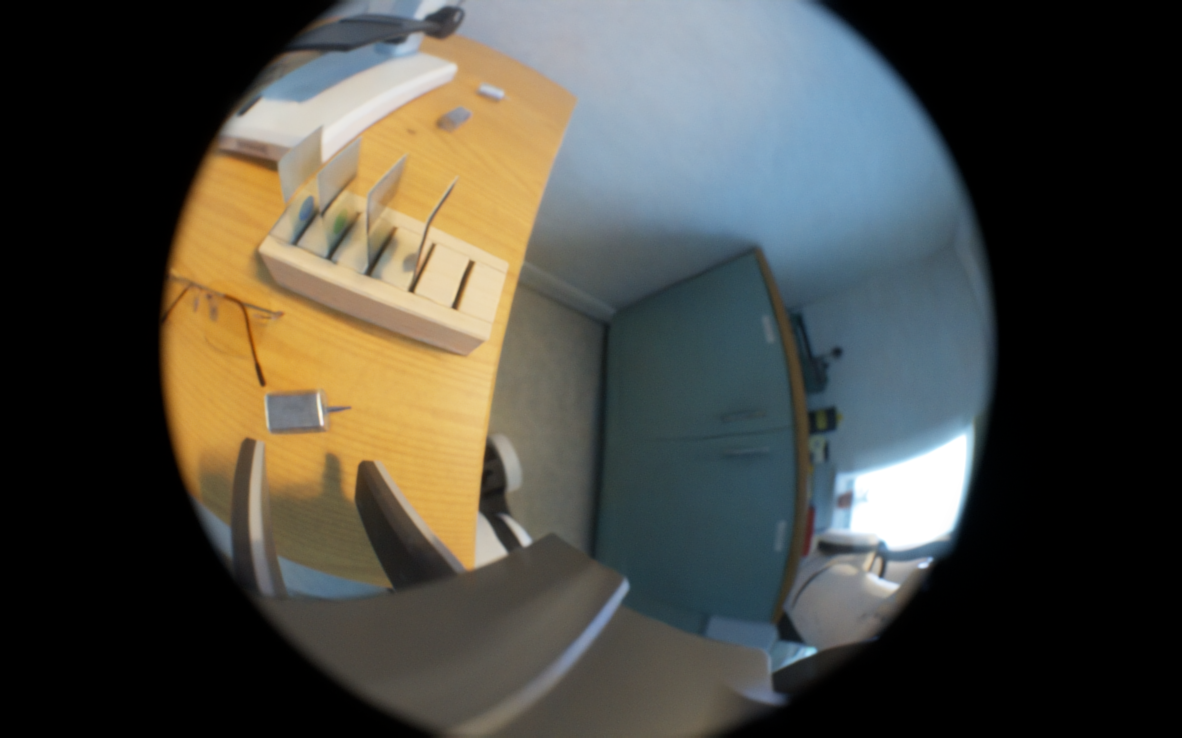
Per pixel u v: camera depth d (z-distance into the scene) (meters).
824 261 0.716
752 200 0.595
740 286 0.789
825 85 0.161
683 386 0.867
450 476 0.112
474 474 0.121
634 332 1.151
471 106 0.186
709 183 0.585
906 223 0.320
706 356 0.830
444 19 0.068
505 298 0.165
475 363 0.141
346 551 0.059
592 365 1.273
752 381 0.670
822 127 0.279
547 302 1.187
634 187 0.648
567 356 1.182
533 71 0.319
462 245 0.114
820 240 0.634
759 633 0.268
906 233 0.353
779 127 0.350
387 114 0.119
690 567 0.567
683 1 0.127
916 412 0.368
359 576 0.057
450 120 0.150
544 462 0.953
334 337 0.089
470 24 0.195
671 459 0.797
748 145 0.437
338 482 0.072
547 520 0.876
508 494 0.815
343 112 0.068
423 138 0.143
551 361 1.114
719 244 0.800
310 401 0.066
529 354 1.049
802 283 0.878
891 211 0.339
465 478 0.117
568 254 0.952
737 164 0.501
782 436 0.537
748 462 0.593
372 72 0.077
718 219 0.699
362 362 0.098
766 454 0.556
